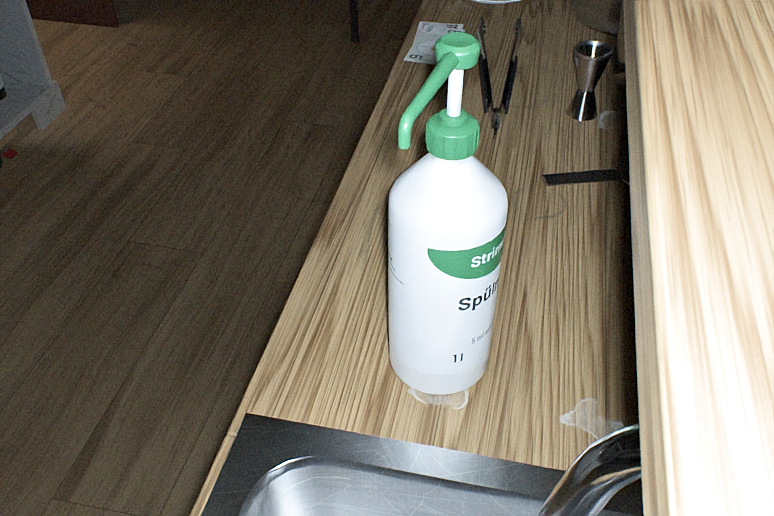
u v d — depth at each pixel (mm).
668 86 293
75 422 1687
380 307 694
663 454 173
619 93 990
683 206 236
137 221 2225
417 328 568
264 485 556
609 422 598
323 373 635
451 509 573
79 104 2733
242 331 1893
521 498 547
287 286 2016
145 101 2750
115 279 2037
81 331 1894
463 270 524
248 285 2019
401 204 515
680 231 227
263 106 2725
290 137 2570
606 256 747
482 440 585
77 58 3001
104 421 1689
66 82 2854
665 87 293
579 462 288
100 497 1548
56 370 1800
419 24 1148
